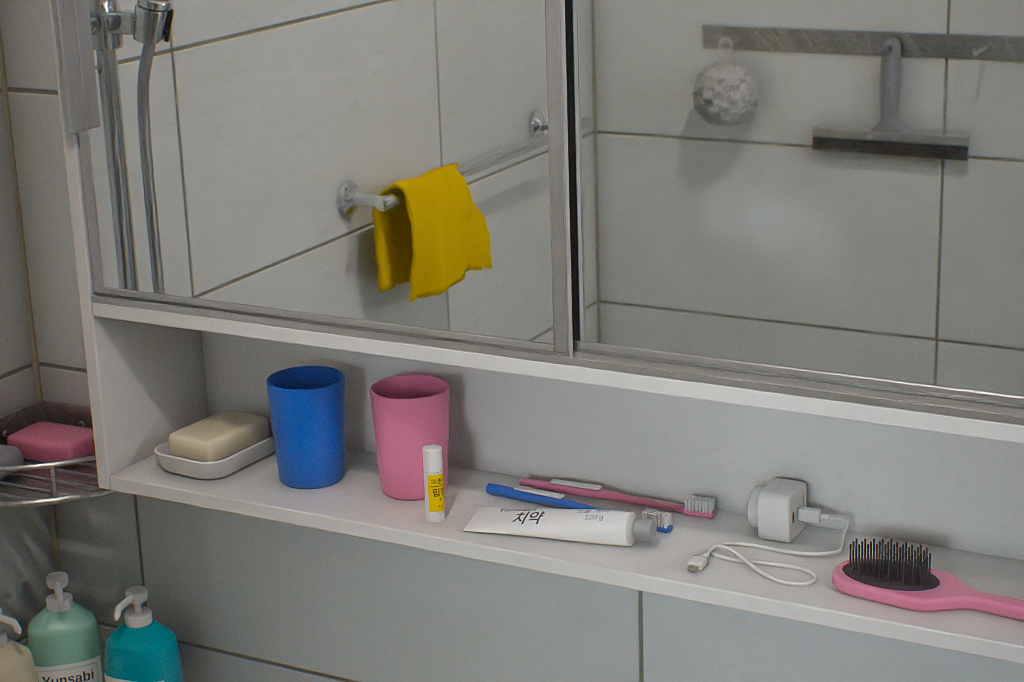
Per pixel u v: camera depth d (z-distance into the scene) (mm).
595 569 1596
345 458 1861
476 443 1815
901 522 1625
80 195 1756
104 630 2136
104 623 2136
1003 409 1405
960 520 1599
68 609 2052
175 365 1909
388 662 1950
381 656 1952
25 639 2112
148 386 1874
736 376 1503
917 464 1604
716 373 1510
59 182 1984
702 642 1762
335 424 1776
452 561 1875
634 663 1805
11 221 2016
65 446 1982
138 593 1998
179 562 2052
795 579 1558
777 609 1523
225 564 2021
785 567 1580
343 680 1989
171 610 2078
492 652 1882
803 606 1511
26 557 2096
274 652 2022
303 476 1780
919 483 1608
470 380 1798
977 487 1584
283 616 2002
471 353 1596
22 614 2101
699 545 1630
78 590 2139
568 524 1640
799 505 1636
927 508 1610
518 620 1856
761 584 1551
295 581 1981
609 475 1753
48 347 2057
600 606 1806
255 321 1698
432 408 1724
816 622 1509
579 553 1622
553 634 1841
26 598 2104
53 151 1977
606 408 1735
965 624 1470
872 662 1683
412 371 1827
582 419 1750
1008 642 1438
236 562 2013
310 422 1761
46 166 1987
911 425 1424
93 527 2100
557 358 1557
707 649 1761
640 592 1782
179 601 2068
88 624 2053
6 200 2006
